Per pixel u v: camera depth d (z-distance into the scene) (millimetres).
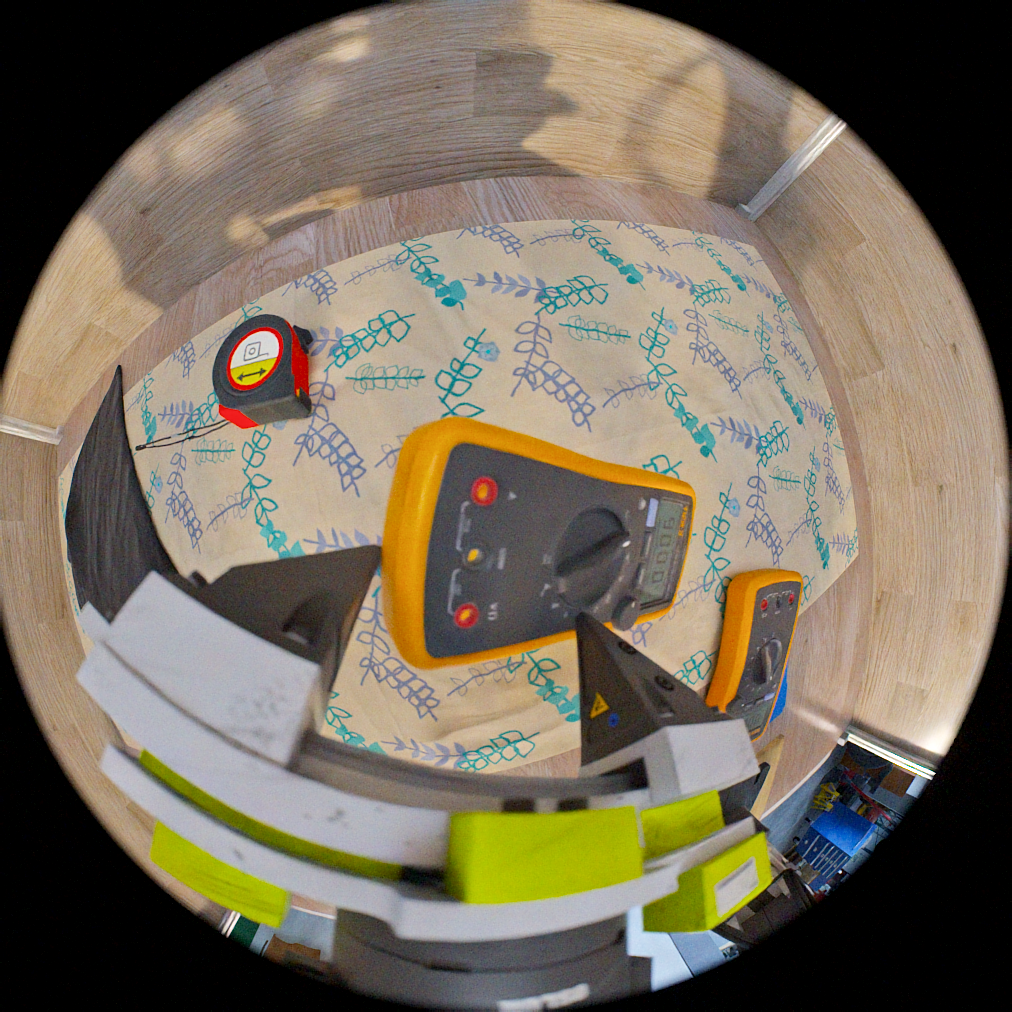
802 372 247
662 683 86
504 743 204
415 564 90
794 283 263
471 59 72
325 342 208
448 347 215
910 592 172
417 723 193
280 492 201
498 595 106
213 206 122
